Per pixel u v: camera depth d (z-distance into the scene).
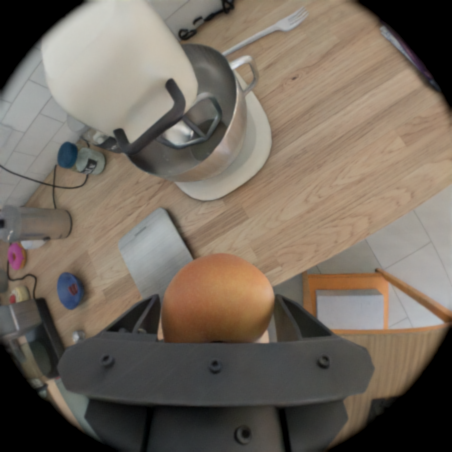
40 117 0.502
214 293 0.122
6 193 0.643
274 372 0.069
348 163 0.393
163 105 0.207
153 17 0.158
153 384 0.065
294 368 0.070
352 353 0.073
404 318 1.064
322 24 0.408
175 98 0.181
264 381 0.066
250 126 0.422
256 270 0.147
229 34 0.480
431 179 0.342
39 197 0.710
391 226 1.108
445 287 0.990
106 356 0.070
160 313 0.150
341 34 0.395
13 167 0.578
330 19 0.402
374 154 0.377
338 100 0.399
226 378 0.067
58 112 0.522
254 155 0.419
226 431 0.065
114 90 0.167
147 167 0.357
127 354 0.073
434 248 1.025
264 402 0.061
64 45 0.159
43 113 0.498
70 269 0.640
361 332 0.486
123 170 0.573
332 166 0.402
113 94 0.169
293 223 0.424
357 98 0.387
